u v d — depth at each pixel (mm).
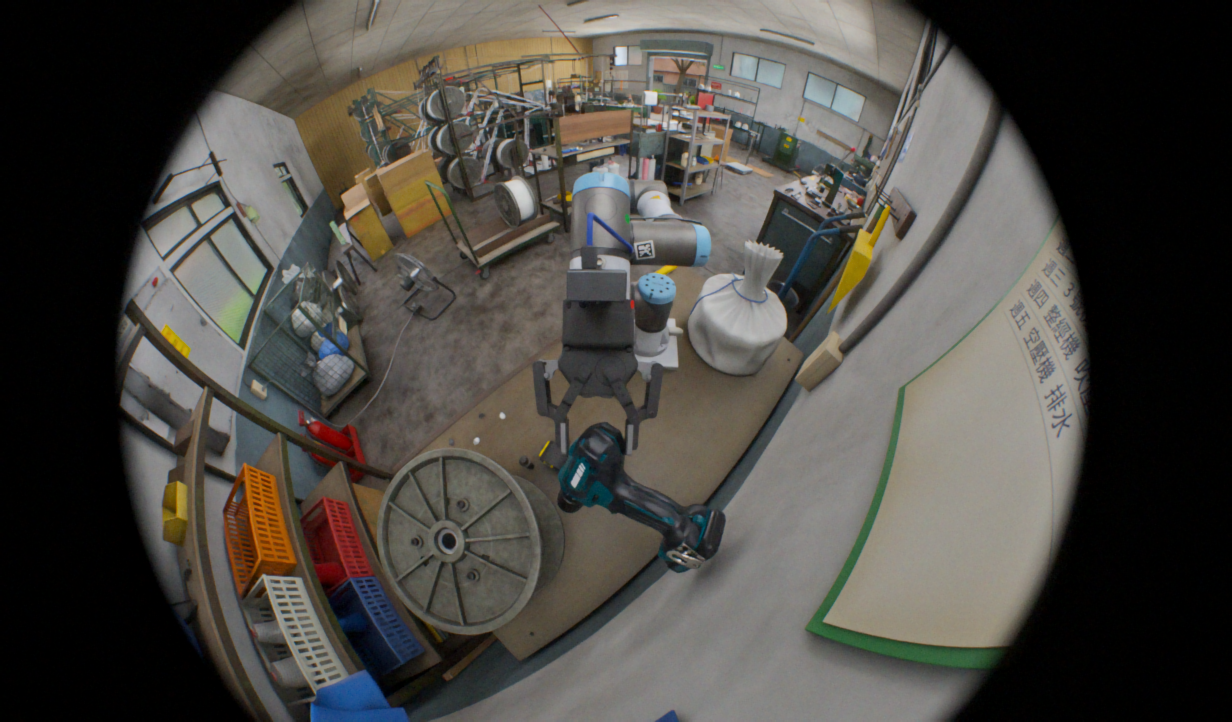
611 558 515
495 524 350
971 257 75
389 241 2530
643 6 1846
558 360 281
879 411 185
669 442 642
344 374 1422
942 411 84
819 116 3185
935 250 156
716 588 227
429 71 1214
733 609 170
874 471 142
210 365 325
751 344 609
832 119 2983
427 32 1484
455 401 1578
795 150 3769
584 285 181
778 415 611
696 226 321
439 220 2843
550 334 1815
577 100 2837
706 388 712
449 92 1665
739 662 104
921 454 90
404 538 325
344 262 2668
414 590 284
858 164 1960
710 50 3410
